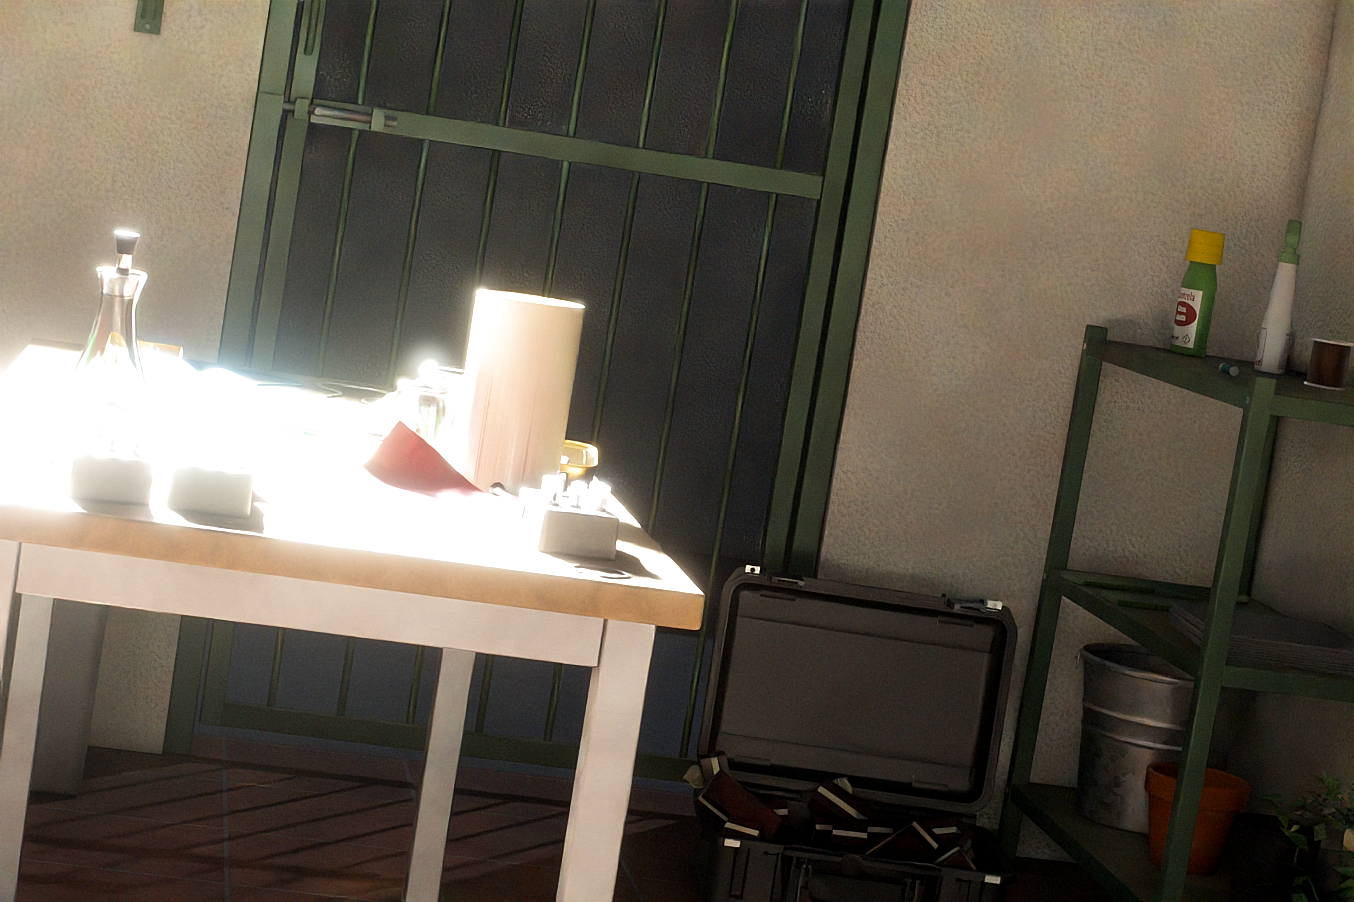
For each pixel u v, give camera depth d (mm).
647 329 8056
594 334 8037
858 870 4365
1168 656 4281
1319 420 4107
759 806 4461
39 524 2283
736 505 8153
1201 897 4315
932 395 4919
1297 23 4929
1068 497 4890
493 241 7966
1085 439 4882
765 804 4467
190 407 3004
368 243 7919
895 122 4853
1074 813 4771
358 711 5403
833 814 4624
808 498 4930
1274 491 4916
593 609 2355
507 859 4499
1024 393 4942
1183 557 5018
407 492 2686
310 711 4884
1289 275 4635
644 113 4834
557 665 4929
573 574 2362
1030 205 4903
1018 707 5009
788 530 4945
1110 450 4976
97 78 4660
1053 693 5015
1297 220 4638
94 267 4696
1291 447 4869
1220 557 4124
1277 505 4895
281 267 4769
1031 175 4897
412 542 2397
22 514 2280
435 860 3629
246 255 4747
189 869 4159
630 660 2390
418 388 2729
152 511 2344
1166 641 4299
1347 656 4211
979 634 4760
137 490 2362
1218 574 4122
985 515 4959
